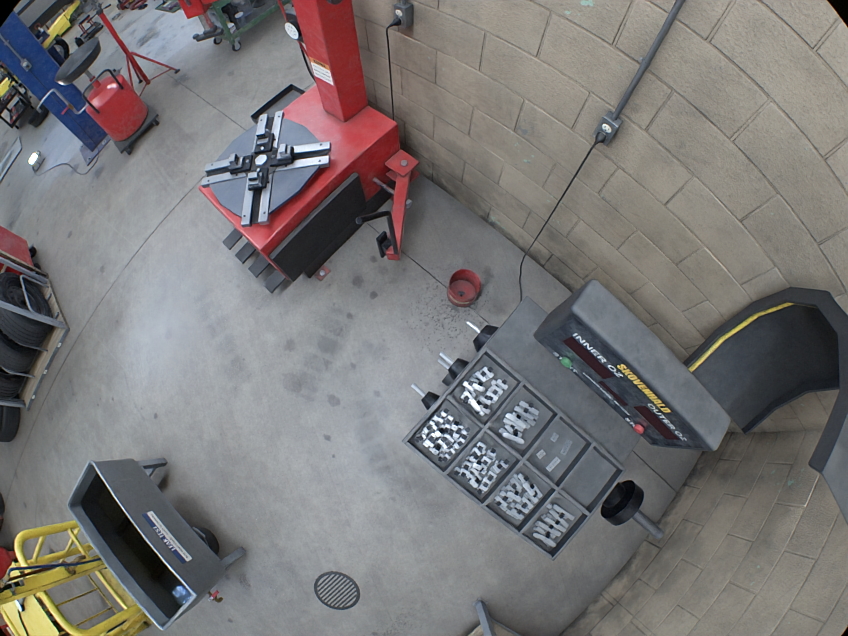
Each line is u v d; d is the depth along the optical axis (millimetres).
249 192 1495
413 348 2040
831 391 881
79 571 979
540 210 1713
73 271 2146
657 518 1828
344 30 1182
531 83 1112
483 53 1130
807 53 339
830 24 234
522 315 1193
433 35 1187
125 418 1932
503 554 1810
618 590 1623
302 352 2032
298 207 1576
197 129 2378
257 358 2024
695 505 1617
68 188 2323
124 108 1993
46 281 2074
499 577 1780
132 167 2327
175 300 2092
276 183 1511
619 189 1229
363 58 1584
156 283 2116
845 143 400
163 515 1451
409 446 1069
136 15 2981
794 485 1017
